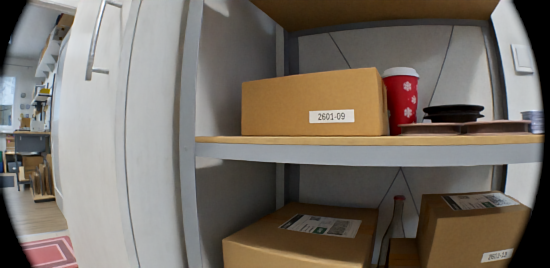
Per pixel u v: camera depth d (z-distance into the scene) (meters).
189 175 0.358
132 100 0.337
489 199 0.291
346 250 0.337
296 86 0.386
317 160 0.266
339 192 0.664
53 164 1.986
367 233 0.394
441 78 0.527
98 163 0.347
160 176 0.384
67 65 0.523
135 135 0.342
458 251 0.252
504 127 0.181
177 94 0.421
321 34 0.697
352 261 0.298
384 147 0.231
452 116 0.365
